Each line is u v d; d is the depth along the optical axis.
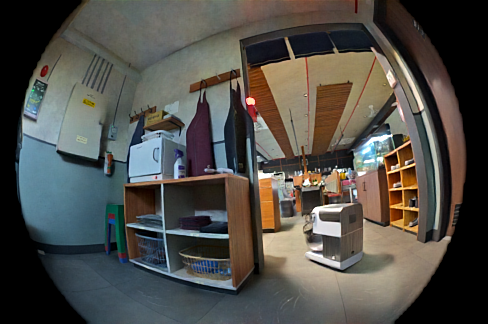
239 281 0.868
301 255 1.418
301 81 3.411
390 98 3.395
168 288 0.867
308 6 1.319
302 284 0.868
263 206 2.682
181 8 1.310
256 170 1.401
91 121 1.347
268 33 1.510
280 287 0.879
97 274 0.783
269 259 1.434
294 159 10.800
